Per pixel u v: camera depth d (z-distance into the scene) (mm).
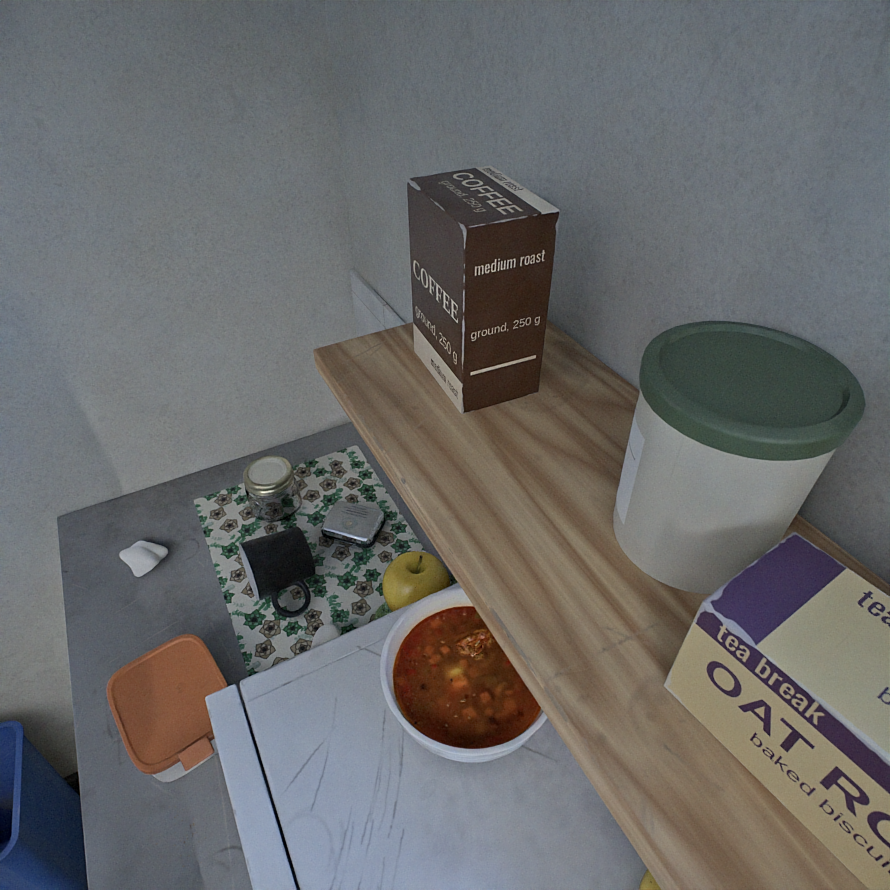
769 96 340
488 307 431
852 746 230
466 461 445
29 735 1386
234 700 565
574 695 315
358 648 601
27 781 1232
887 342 326
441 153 683
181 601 959
